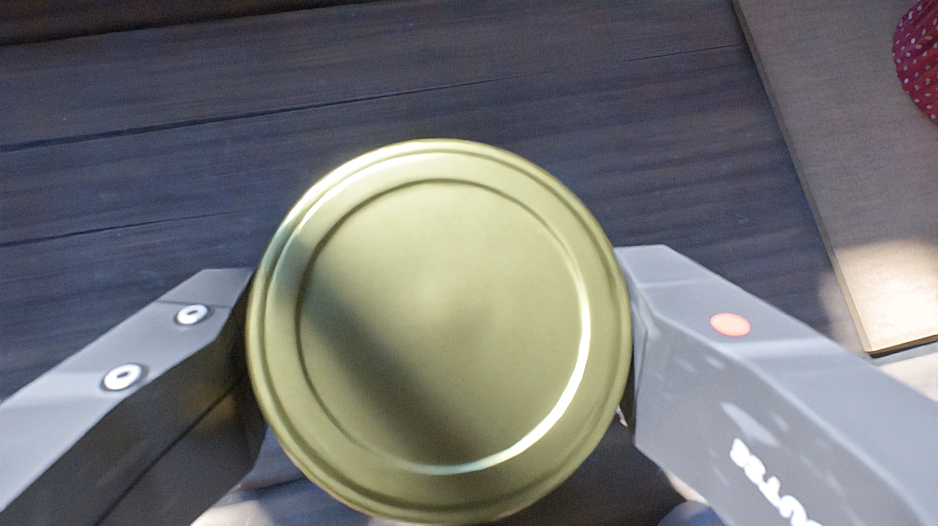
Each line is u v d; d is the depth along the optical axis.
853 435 0.056
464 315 0.081
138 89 0.172
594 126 0.181
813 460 0.059
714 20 0.193
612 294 0.083
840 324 0.173
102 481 0.063
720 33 0.192
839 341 0.172
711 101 0.186
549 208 0.085
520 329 0.081
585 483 0.157
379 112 0.176
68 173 0.164
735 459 0.071
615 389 0.081
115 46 0.174
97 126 0.168
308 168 0.170
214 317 0.079
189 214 0.165
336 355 0.078
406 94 0.178
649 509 0.157
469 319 0.081
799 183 0.182
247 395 0.085
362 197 0.083
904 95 0.188
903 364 0.173
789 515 0.064
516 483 0.076
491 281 0.082
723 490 0.075
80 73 0.171
